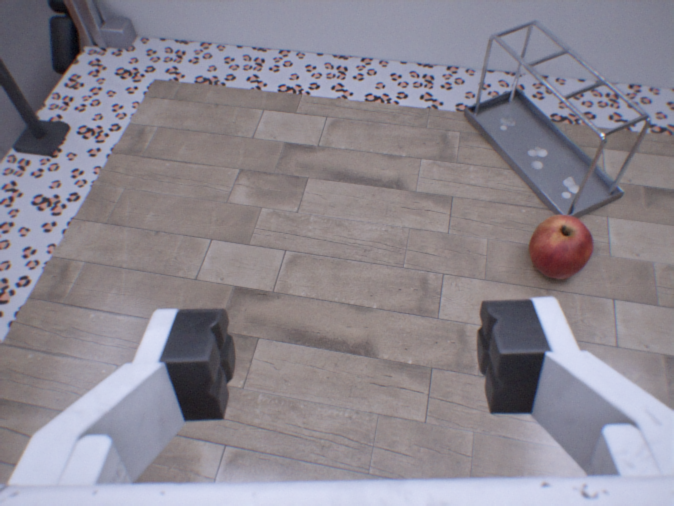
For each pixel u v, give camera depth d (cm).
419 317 64.3
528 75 87.0
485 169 76.4
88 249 71.4
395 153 78.7
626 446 8.5
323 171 77.3
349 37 88.3
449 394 59.1
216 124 83.3
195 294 67.1
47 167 79.8
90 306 66.7
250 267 68.9
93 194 76.5
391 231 71.2
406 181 75.7
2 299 67.8
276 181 76.6
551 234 62.1
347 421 57.9
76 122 84.8
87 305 66.8
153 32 95.0
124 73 90.9
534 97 84.2
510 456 55.3
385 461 55.5
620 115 81.4
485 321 11.6
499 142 78.6
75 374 61.9
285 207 74.0
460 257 68.6
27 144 80.9
